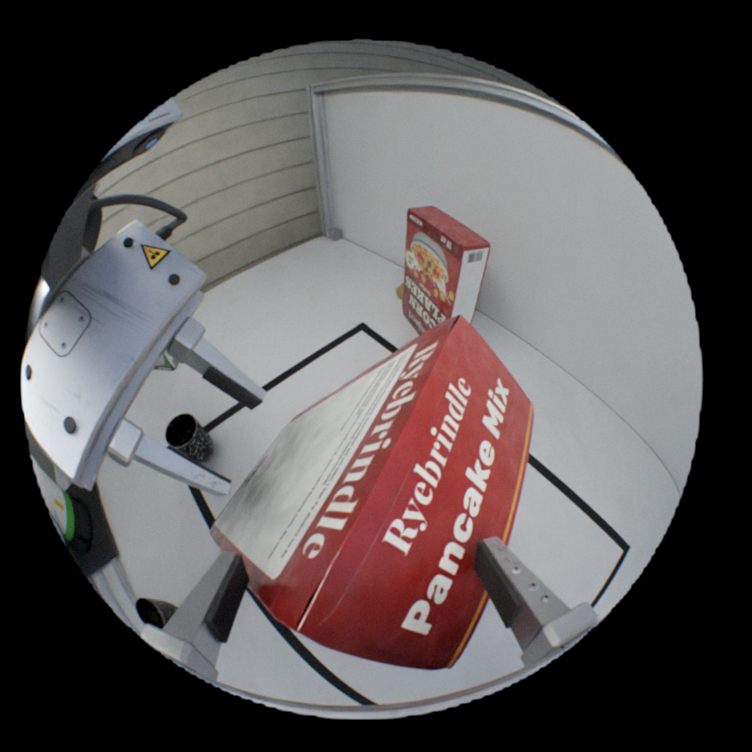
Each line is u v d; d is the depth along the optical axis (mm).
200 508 483
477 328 742
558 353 641
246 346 734
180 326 125
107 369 86
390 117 575
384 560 71
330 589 61
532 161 414
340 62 657
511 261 613
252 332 765
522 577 63
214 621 52
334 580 63
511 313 700
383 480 80
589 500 448
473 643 322
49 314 65
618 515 411
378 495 78
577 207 404
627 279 395
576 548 395
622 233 350
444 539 84
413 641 65
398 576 72
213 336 767
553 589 356
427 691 263
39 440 52
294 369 680
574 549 395
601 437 528
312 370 676
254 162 851
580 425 552
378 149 682
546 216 475
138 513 464
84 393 76
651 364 422
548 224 483
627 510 411
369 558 70
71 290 77
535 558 401
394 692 270
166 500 488
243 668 291
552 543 412
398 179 710
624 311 437
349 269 925
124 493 488
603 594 307
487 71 902
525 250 566
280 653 324
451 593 78
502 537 99
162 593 366
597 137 211
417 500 84
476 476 101
